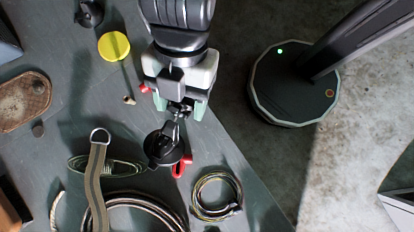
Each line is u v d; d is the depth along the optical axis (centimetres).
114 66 58.6
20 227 52.4
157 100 33.4
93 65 58.8
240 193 53.6
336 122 148.3
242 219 53.3
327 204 142.9
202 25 22.2
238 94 152.7
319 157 146.3
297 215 142.8
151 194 52.8
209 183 54.5
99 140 56.6
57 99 58.1
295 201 143.8
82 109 57.6
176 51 25.1
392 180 143.2
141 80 57.9
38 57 59.6
